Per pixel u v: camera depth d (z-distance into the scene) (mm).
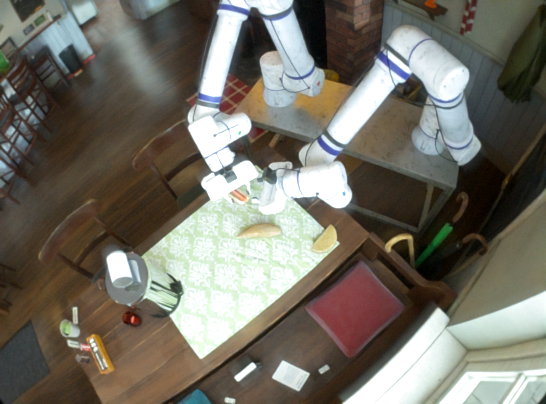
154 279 1046
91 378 1063
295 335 1365
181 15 4243
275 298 1193
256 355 1337
